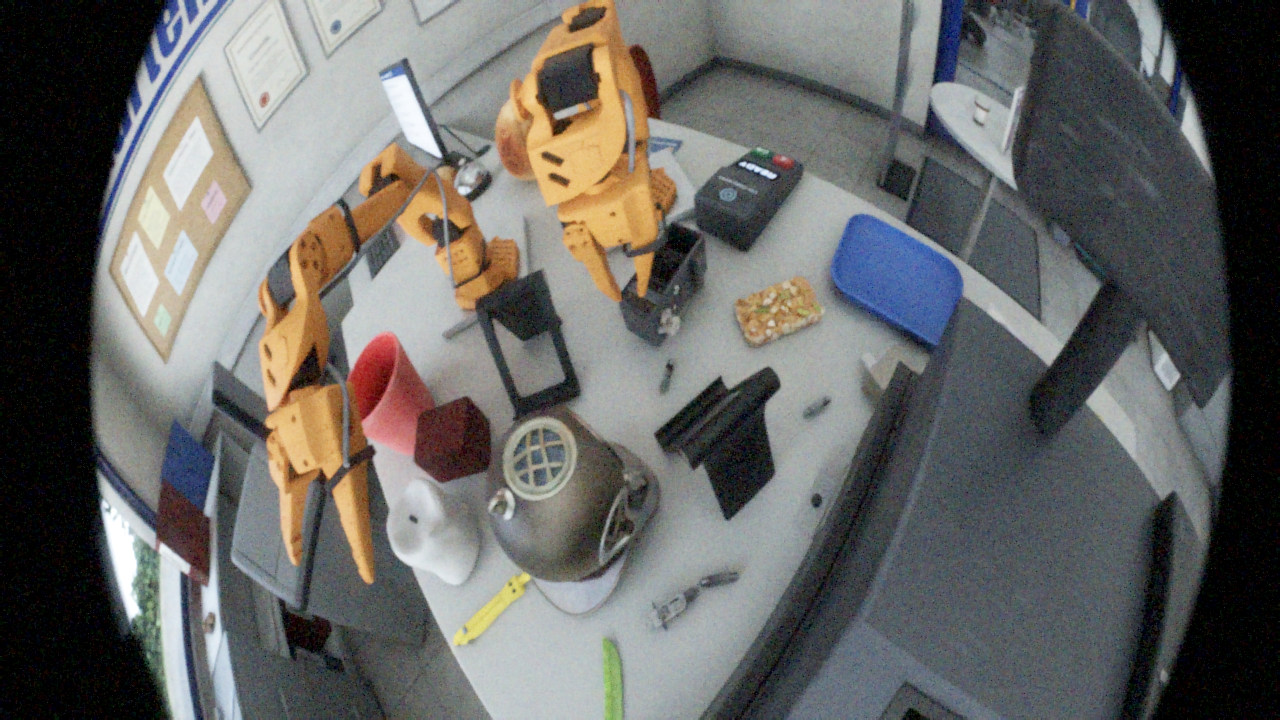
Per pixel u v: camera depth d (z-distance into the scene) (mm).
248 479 556
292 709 459
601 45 193
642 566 300
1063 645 57
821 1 1919
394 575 1016
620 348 412
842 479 263
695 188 525
